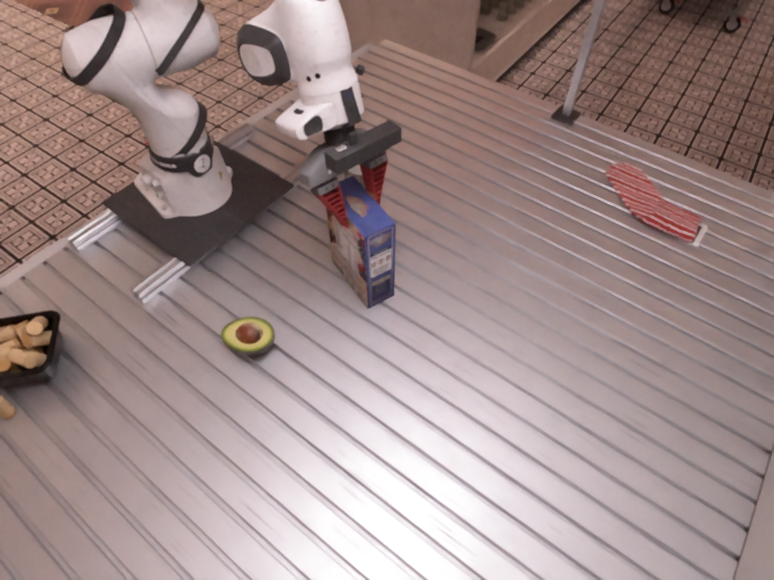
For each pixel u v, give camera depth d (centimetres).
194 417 85.2
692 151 249.7
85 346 93.2
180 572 72.2
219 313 98.1
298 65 70.9
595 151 129.9
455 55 231.9
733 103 276.3
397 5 232.0
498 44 250.6
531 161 127.1
